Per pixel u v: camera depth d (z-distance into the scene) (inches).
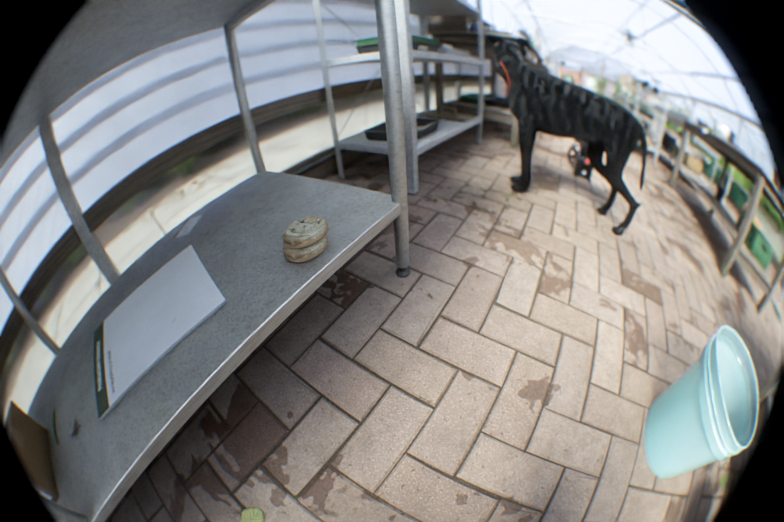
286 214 24.28
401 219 24.94
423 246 34.27
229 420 19.25
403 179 22.11
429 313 26.56
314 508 14.14
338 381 22.09
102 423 8.76
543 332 23.43
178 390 11.76
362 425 19.21
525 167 38.95
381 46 13.97
